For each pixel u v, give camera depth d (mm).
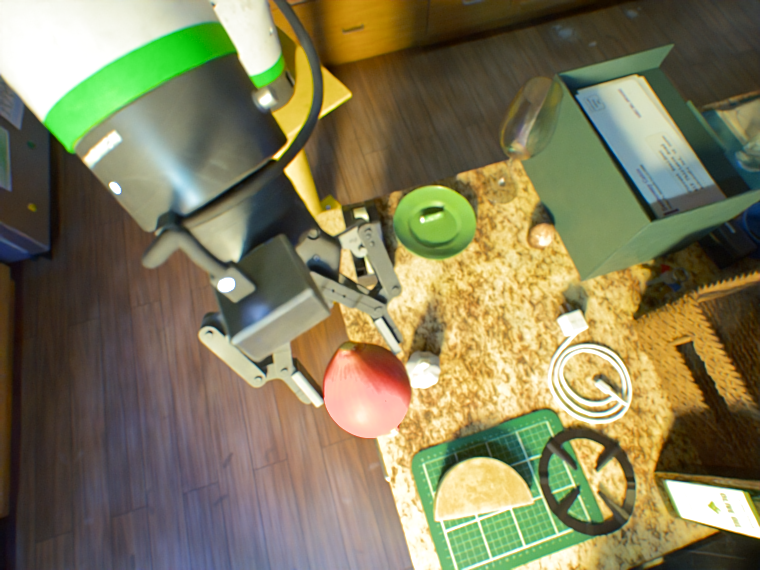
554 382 638
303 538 1366
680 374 587
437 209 750
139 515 1400
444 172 1886
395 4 1853
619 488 583
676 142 600
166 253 152
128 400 1540
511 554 555
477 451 602
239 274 168
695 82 2051
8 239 1544
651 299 684
